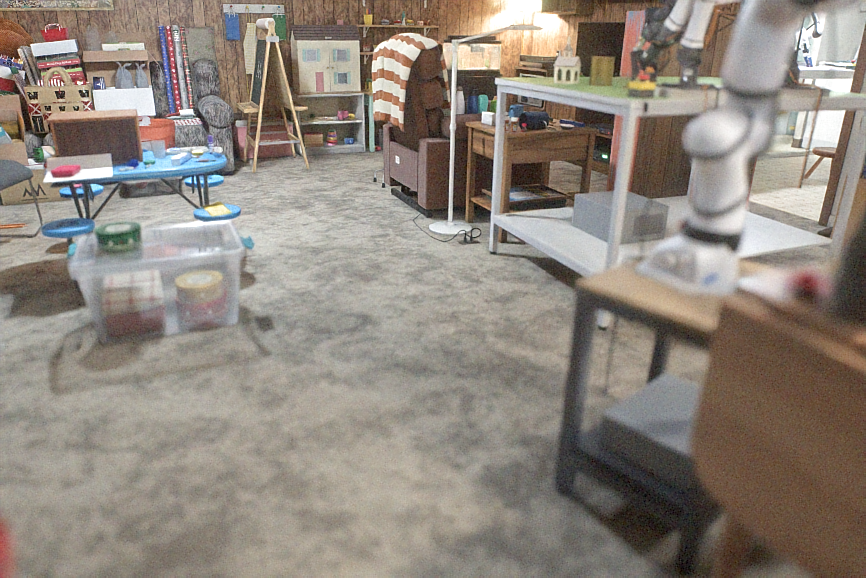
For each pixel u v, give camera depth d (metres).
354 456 1.775
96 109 4.601
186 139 4.816
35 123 4.442
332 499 1.610
